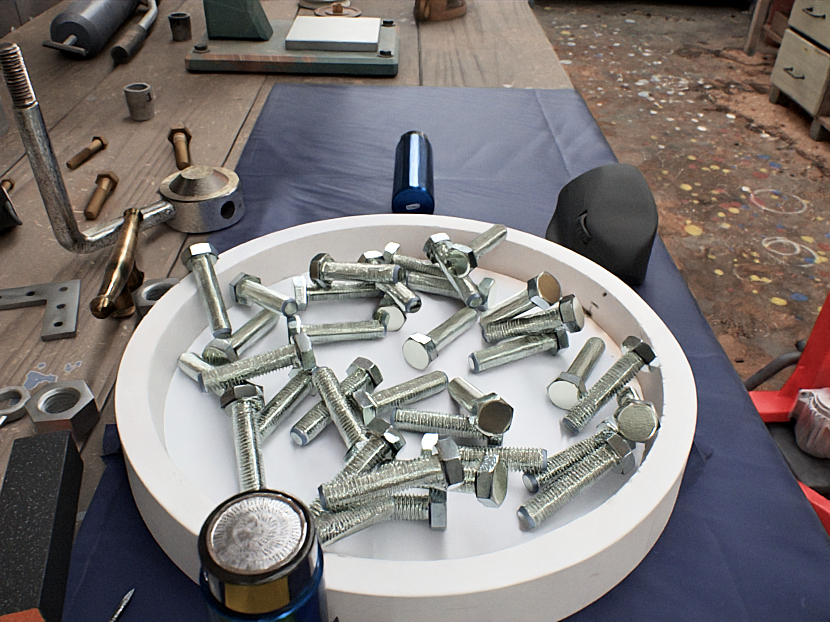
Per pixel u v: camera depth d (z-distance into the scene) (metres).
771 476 0.362
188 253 0.423
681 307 0.480
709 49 4.037
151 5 1.026
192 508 0.297
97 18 0.880
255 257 0.461
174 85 0.819
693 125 3.096
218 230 0.555
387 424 0.323
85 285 0.493
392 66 0.847
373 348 0.426
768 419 1.549
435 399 0.392
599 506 0.303
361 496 0.287
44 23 1.012
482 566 0.278
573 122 0.754
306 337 0.370
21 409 0.387
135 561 0.318
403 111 0.769
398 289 0.426
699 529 0.339
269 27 0.912
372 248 0.502
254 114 0.755
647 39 4.171
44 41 0.825
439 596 0.268
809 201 2.533
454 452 0.292
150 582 0.310
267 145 0.688
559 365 0.418
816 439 1.463
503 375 0.410
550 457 0.345
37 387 0.410
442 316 0.454
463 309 0.440
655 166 2.744
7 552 0.291
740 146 2.922
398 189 0.551
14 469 0.327
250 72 0.853
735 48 4.066
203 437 0.365
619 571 0.308
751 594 0.312
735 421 0.394
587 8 4.738
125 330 0.454
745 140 2.974
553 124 0.749
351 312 0.455
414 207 0.557
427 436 0.343
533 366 0.417
